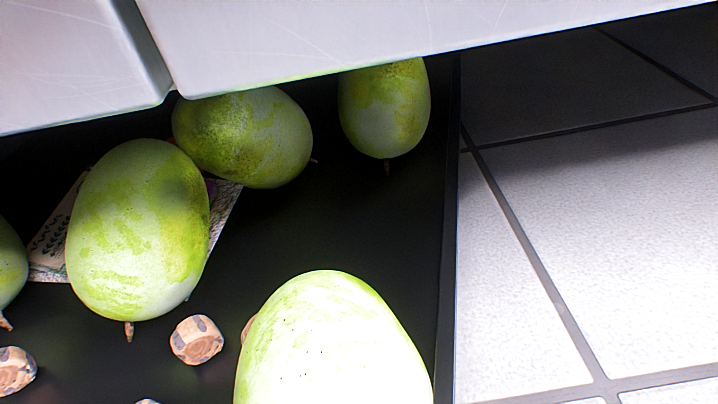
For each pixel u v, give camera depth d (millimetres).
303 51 93
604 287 222
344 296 155
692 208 254
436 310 218
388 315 157
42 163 414
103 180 199
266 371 134
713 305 205
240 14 87
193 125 255
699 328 198
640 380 184
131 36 90
